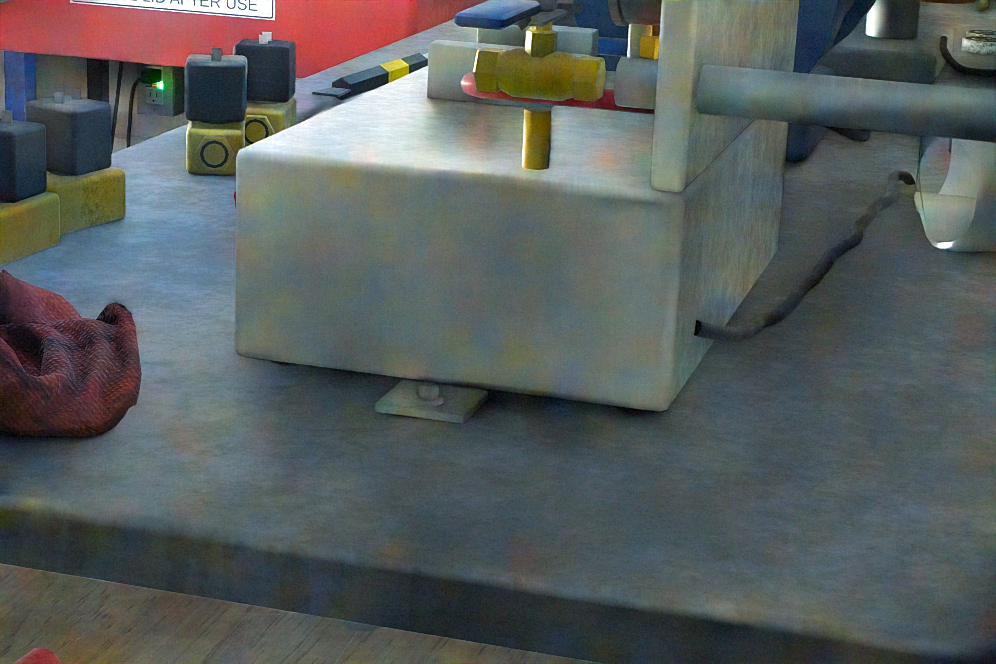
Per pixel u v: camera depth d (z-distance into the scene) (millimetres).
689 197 852
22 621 653
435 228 871
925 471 825
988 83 1789
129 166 1311
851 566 726
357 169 875
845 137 1515
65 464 790
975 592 709
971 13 2256
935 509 784
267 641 647
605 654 701
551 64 855
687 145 833
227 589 737
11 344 862
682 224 844
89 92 3701
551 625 704
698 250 887
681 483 799
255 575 732
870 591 706
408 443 830
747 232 1019
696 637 690
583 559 722
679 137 831
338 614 727
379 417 860
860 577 717
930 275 1131
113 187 1159
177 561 740
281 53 1362
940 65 1794
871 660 674
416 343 888
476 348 881
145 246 1117
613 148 924
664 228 843
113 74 3850
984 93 810
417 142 918
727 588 703
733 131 939
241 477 785
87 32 3157
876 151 1468
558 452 828
